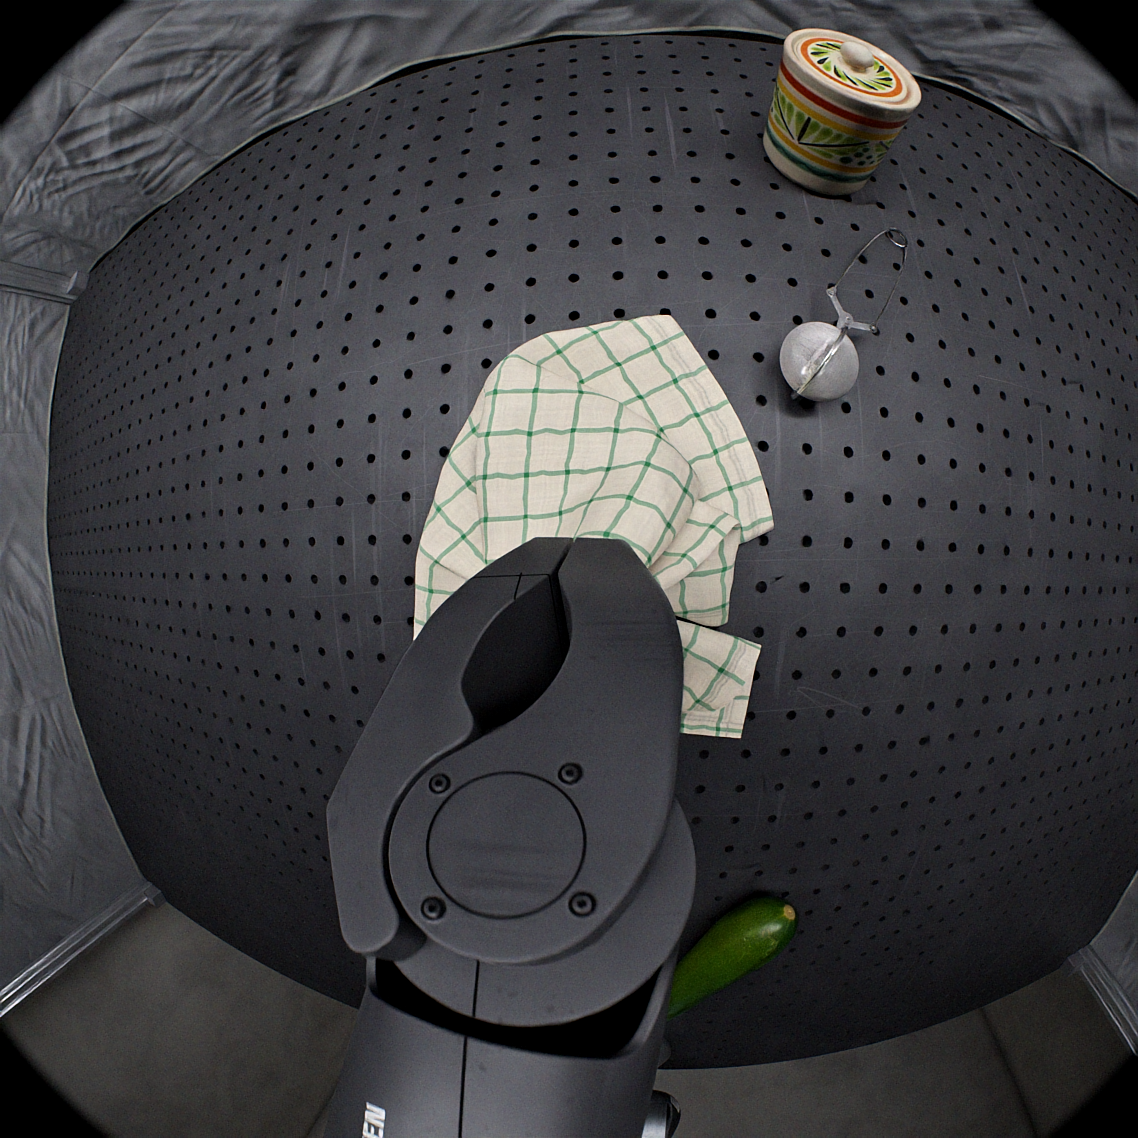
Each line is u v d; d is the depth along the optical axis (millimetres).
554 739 85
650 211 223
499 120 222
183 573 312
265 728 317
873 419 223
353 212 247
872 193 195
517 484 235
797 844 268
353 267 253
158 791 377
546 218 232
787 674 250
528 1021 54
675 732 84
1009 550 216
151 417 303
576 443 227
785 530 240
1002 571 219
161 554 315
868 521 231
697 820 275
